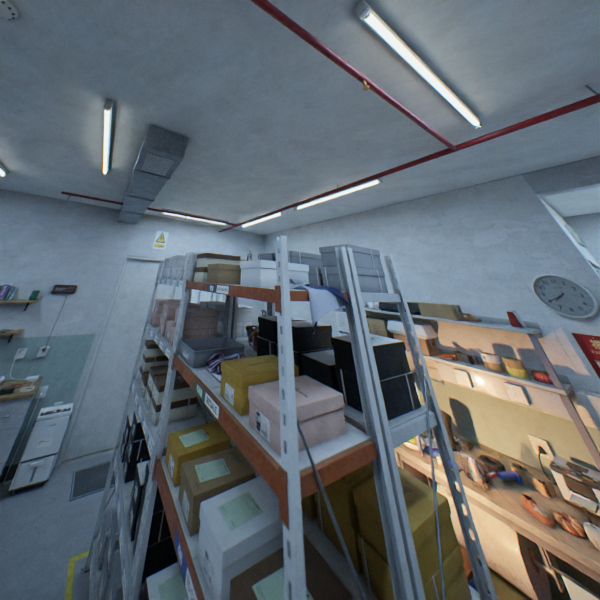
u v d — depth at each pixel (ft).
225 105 4.418
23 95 4.443
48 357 8.364
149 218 12.550
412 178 6.902
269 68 3.605
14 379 7.658
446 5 2.692
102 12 2.957
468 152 5.479
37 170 7.759
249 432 2.327
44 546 5.270
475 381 5.392
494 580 4.479
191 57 3.495
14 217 9.603
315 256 5.067
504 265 6.078
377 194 8.218
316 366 3.457
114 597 3.644
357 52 3.286
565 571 4.221
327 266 3.904
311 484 1.837
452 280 6.873
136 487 4.282
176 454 3.461
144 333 7.208
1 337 8.000
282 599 1.923
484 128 4.657
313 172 6.863
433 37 3.039
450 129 4.738
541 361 5.140
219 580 2.139
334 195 8.035
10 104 4.705
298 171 6.852
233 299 5.712
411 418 2.736
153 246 12.001
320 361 3.445
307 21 2.933
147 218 12.493
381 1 2.688
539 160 5.645
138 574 3.160
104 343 9.458
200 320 5.278
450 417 5.469
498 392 5.062
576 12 2.692
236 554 2.237
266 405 2.305
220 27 3.057
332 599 1.941
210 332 5.260
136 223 11.819
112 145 6.004
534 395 4.670
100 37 3.271
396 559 1.975
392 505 2.069
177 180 7.951
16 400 6.769
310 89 3.952
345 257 3.297
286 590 1.538
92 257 10.408
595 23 2.789
